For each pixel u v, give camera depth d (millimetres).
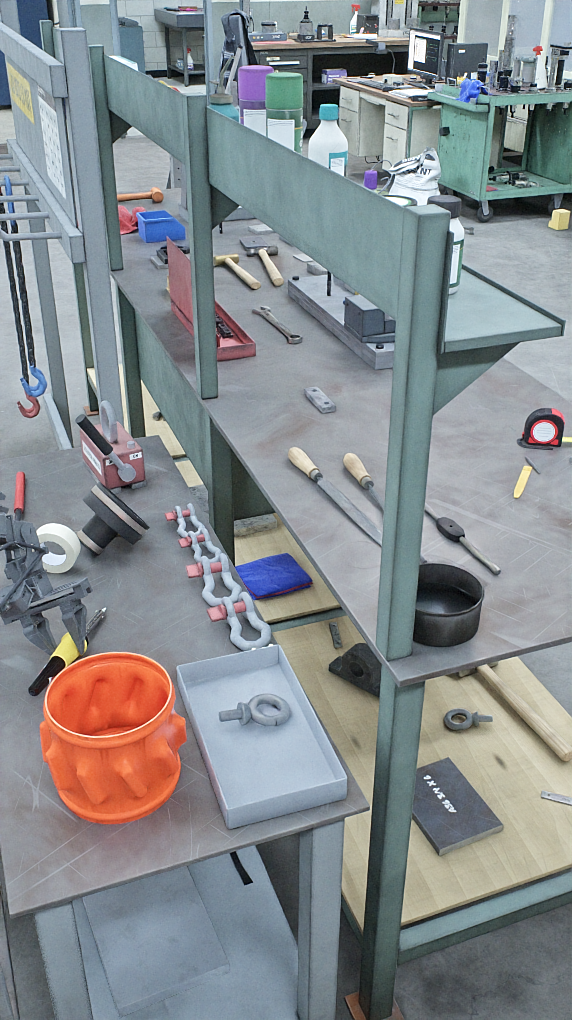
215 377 2068
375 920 1634
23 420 4048
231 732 1403
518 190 6796
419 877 1835
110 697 1359
